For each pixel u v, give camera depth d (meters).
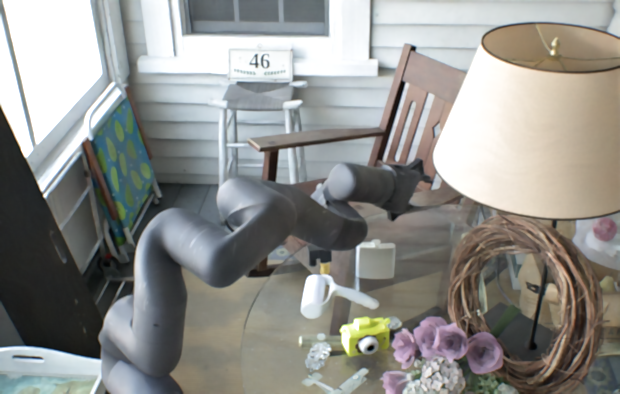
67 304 2.308
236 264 1.098
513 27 1.286
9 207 2.081
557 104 1.097
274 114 3.452
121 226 3.063
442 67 2.677
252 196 1.157
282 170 3.606
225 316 2.784
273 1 3.206
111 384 1.240
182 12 3.259
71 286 2.348
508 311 1.461
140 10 3.241
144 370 1.167
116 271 2.965
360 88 3.354
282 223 1.147
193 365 2.558
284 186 1.266
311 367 1.514
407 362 1.363
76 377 1.893
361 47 3.224
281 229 1.149
